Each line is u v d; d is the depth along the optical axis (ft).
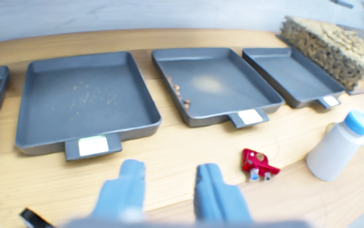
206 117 1.140
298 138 1.266
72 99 1.184
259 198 0.941
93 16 1.793
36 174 0.845
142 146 1.054
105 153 0.899
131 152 1.019
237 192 0.287
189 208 0.866
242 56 1.821
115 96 1.257
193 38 2.019
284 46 2.315
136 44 1.771
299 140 1.254
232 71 1.666
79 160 0.938
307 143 1.246
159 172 0.967
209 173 0.336
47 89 1.210
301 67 1.971
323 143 1.035
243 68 1.664
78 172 0.895
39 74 1.295
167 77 1.453
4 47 1.498
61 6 1.627
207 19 2.230
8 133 0.958
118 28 1.956
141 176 0.325
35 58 1.442
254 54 1.914
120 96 1.264
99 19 1.832
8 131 0.966
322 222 0.881
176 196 0.896
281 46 2.295
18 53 1.461
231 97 1.424
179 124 1.198
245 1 2.233
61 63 1.341
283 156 1.144
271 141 1.212
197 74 1.554
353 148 0.917
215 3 2.135
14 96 1.143
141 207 0.255
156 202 0.863
